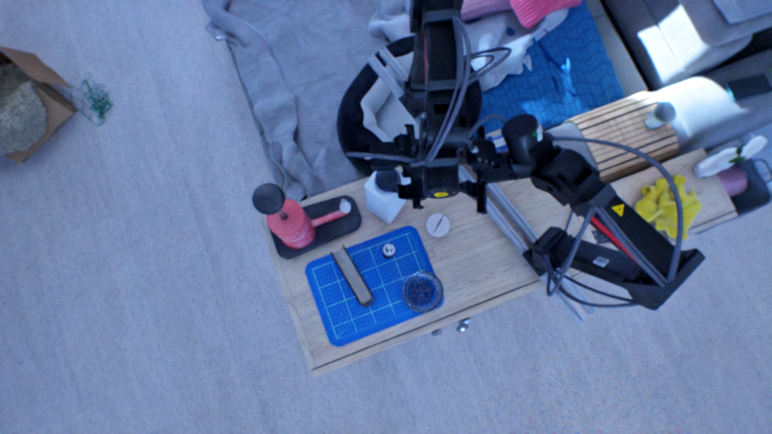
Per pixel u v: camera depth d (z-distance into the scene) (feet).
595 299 6.560
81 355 6.307
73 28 7.278
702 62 5.216
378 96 5.066
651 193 4.832
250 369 6.305
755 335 6.493
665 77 5.641
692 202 4.818
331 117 5.506
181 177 6.823
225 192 6.788
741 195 6.399
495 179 2.809
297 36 5.714
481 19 5.788
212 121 7.003
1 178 6.781
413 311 3.703
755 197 6.203
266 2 5.815
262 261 6.597
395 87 4.030
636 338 6.462
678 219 2.295
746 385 6.357
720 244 6.744
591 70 5.677
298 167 5.173
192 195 6.772
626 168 5.124
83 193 6.754
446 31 2.457
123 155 6.877
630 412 6.266
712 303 6.573
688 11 4.804
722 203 4.952
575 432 6.206
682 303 6.567
